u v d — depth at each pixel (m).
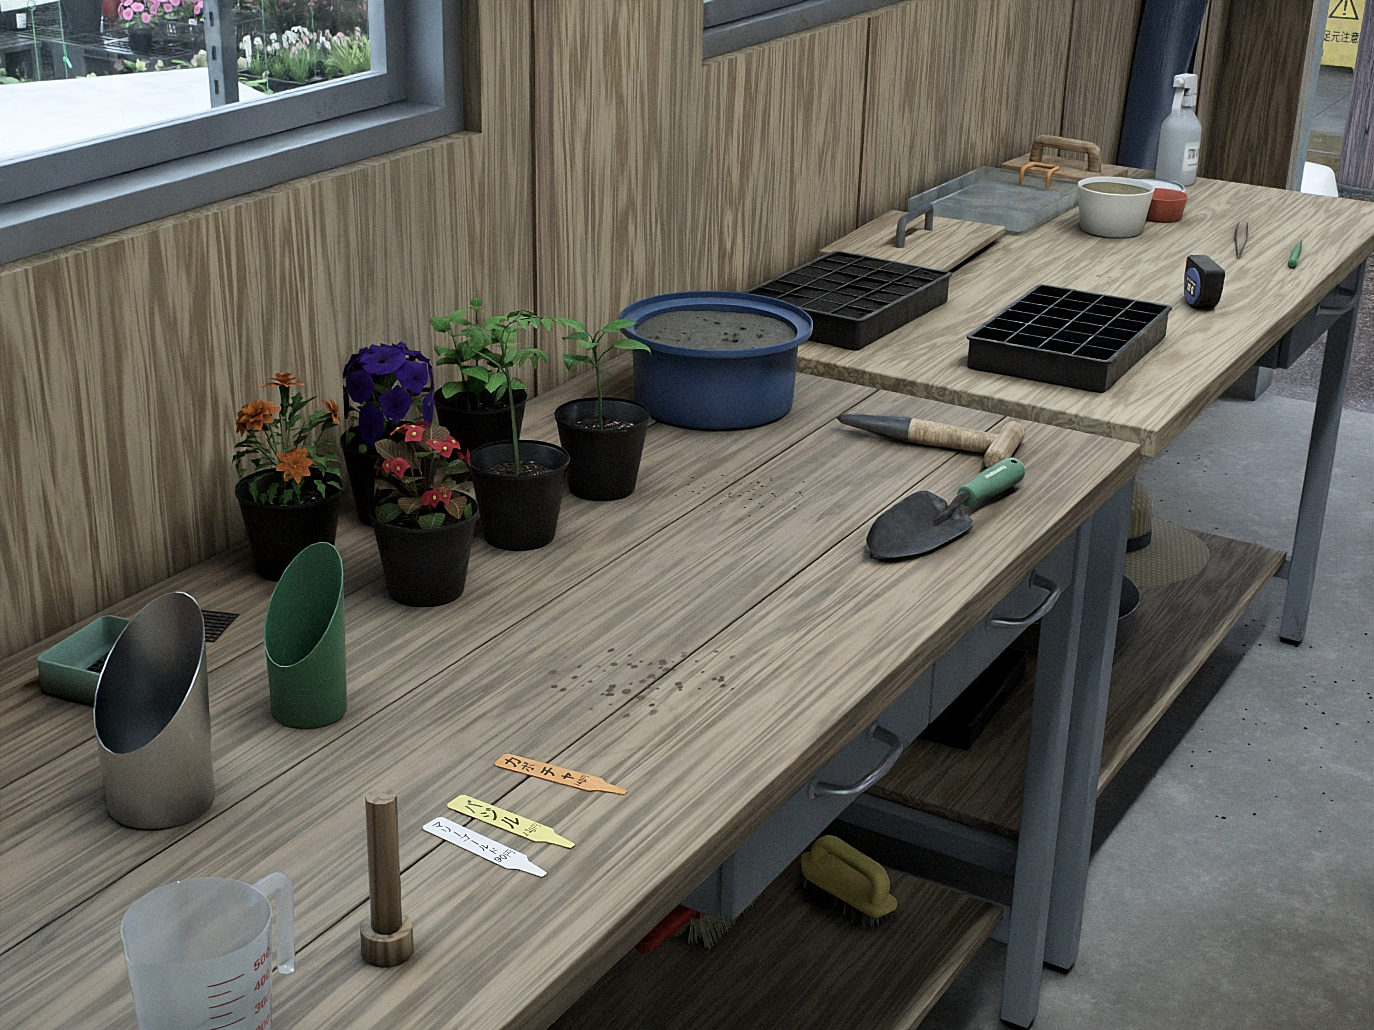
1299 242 3.214
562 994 1.421
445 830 1.577
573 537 2.107
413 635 1.889
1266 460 4.682
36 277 1.768
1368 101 6.969
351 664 1.833
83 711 1.742
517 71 2.324
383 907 1.403
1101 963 2.855
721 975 2.499
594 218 2.539
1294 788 3.314
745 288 2.940
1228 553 3.726
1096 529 2.563
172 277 1.913
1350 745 3.451
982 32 3.498
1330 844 3.159
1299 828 3.200
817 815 1.882
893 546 2.093
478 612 1.938
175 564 2.006
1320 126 8.103
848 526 2.151
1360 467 4.654
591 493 2.194
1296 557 3.732
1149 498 3.684
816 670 1.843
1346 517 4.378
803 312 2.488
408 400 2.054
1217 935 2.925
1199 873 3.074
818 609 1.961
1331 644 3.806
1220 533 4.281
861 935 2.584
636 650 1.871
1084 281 3.024
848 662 1.859
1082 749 2.684
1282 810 3.249
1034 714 2.522
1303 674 3.690
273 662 1.702
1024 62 3.702
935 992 2.478
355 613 1.929
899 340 2.742
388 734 1.716
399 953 1.413
